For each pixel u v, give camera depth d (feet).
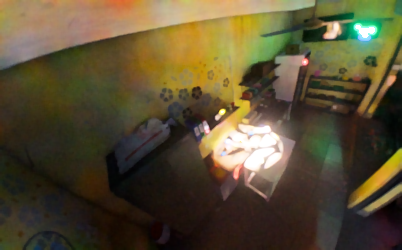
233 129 8.632
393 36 6.178
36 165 2.617
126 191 2.879
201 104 5.748
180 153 3.721
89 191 3.627
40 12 0.921
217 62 5.580
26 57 1.898
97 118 3.239
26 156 2.453
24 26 1.001
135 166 3.039
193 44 4.480
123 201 4.561
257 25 6.733
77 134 3.036
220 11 3.591
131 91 3.611
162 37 3.696
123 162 2.833
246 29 6.204
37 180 2.527
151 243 5.276
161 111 4.488
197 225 6.506
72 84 2.690
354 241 4.372
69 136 2.931
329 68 9.772
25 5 0.745
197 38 4.508
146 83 3.827
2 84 1.929
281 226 5.630
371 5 6.264
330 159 7.612
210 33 4.818
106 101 3.263
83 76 2.781
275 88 10.727
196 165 4.476
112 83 3.228
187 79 4.800
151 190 3.406
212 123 6.237
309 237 5.012
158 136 3.381
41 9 0.889
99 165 3.620
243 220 6.229
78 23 1.478
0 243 1.213
